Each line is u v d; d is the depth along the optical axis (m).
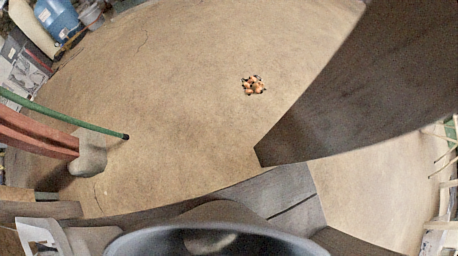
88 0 0.723
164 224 0.086
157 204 0.470
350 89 0.090
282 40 0.706
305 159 0.200
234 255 0.269
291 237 0.083
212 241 0.281
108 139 0.544
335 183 0.483
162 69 0.647
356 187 0.469
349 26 0.839
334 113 0.118
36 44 0.424
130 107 0.589
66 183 0.465
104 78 0.653
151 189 0.487
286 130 0.234
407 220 0.345
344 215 0.436
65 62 0.774
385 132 0.066
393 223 0.370
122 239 0.087
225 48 0.680
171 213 0.305
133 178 0.497
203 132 0.552
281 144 0.274
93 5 0.719
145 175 0.502
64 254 0.063
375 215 0.412
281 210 0.307
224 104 0.585
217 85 0.612
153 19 0.807
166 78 0.629
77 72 0.699
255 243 0.278
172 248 0.225
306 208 0.305
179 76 0.630
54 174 0.471
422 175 0.423
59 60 0.754
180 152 0.530
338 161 0.509
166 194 0.483
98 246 0.158
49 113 0.194
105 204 0.455
